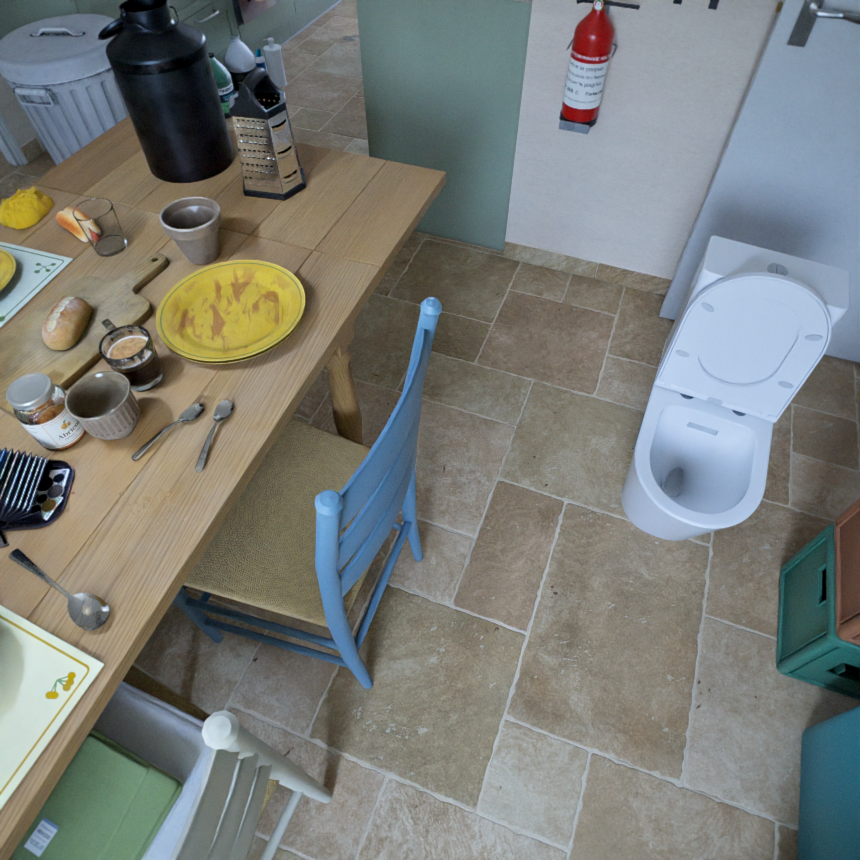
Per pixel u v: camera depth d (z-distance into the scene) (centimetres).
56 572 79.4
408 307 221.3
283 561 114.3
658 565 160.6
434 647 147.9
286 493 123.8
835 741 120.6
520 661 146.0
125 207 129.8
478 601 154.9
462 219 236.2
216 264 112.9
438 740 135.4
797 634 139.0
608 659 146.0
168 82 118.4
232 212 128.4
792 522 168.0
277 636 149.6
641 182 195.8
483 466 179.7
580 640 148.8
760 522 168.1
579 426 188.5
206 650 147.4
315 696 141.1
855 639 118.8
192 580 111.3
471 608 153.8
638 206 202.6
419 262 236.8
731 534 165.9
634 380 199.8
